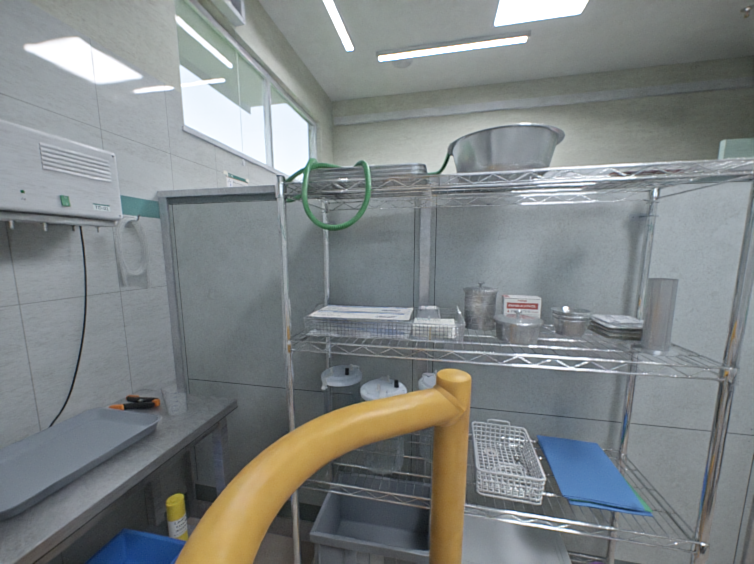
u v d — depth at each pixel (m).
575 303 1.080
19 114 0.912
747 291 0.651
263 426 1.426
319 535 1.003
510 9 2.112
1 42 0.871
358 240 1.211
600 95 2.871
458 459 0.702
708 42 2.473
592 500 0.847
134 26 1.240
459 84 3.089
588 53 2.607
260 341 1.367
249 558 0.346
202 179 1.612
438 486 0.726
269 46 2.189
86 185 0.938
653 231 0.955
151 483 1.281
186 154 1.508
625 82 2.850
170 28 1.402
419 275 1.169
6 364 0.899
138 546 1.145
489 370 1.175
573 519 1.186
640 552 1.151
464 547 1.010
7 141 0.766
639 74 2.820
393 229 1.177
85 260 1.063
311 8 2.113
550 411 1.149
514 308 0.966
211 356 1.433
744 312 0.656
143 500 1.333
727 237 0.964
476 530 1.071
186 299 1.418
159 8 1.346
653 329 0.767
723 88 2.685
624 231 1.019
